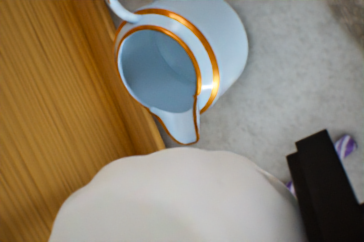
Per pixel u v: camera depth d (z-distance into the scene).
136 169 0.068
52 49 0.424
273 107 0.396
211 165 0.068
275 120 0.401
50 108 0.424
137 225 0.063
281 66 0.376
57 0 0.425
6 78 0.398
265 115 0.403
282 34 0.364
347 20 0.325
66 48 0.432
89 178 0.449
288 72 0.376
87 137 0.447
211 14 0.342
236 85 0.403
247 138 0.422
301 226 0.067
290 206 0.069
